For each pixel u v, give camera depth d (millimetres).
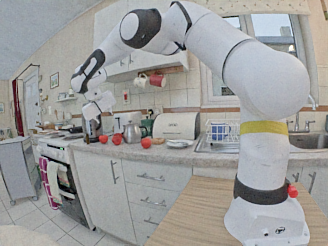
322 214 217
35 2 1017
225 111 1046
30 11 1119
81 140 1020
